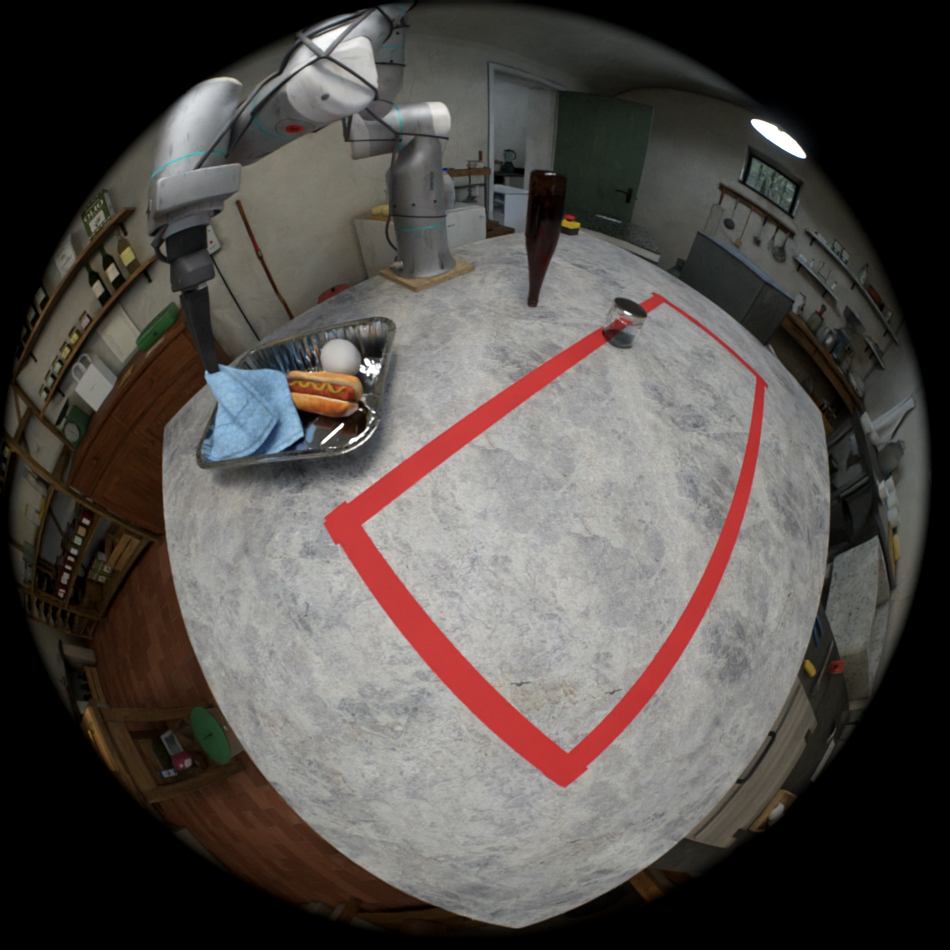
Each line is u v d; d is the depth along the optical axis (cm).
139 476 78.8
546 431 35.5
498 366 41.3
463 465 33.5
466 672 23.0
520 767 17.5
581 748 17.9
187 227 10.3
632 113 59.3
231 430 29.8
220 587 26.0
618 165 112.8
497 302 50.6
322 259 122.7
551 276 57.5
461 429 35.9
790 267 80.0
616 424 35.9
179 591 24.9
